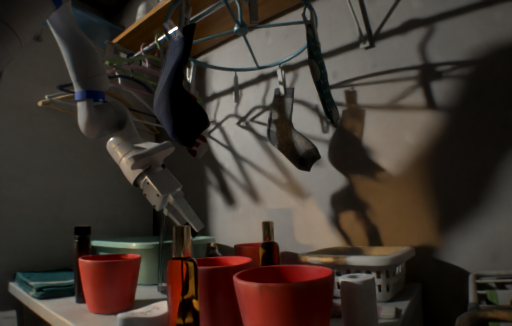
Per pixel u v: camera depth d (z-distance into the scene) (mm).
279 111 679
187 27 430
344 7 759
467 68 556
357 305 320
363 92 691
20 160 746
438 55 596
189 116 373
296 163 626
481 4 549
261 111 872
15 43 388
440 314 509
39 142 797
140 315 356
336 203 686
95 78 533
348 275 359
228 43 1016
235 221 859
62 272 679
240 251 651
